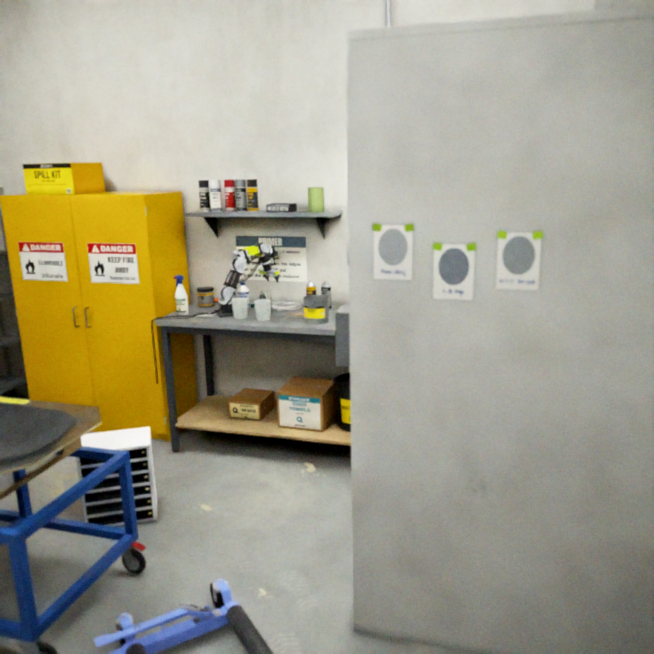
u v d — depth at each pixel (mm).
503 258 2000
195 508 3454
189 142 4203
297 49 3858
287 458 4019
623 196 1865
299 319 3829
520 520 2208
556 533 2183
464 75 1903
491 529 2247
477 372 2120
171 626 2439
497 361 2092
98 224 4011
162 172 4312
